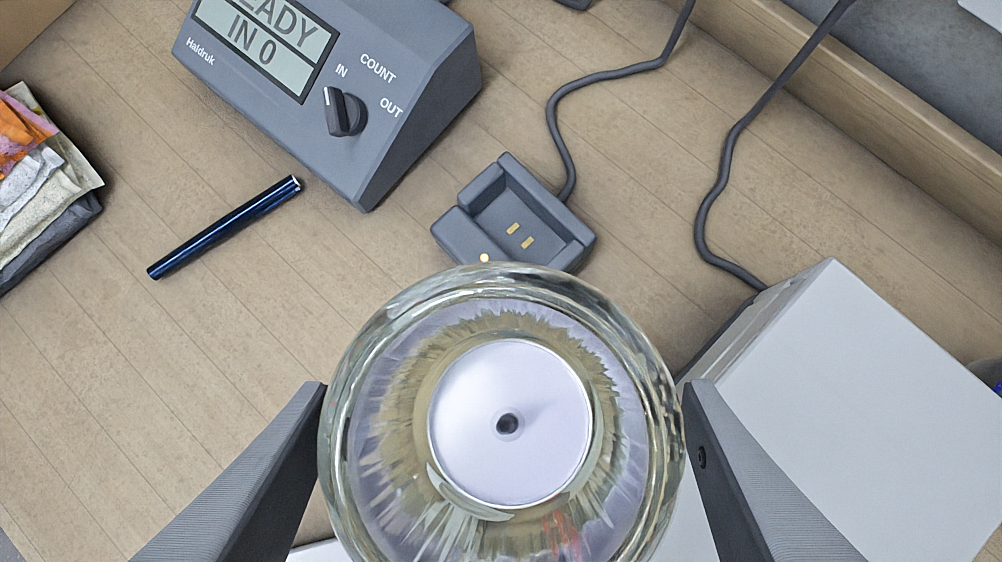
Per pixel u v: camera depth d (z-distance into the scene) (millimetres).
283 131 434
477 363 133
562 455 127
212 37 445
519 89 475
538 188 401
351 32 405
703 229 434
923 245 428
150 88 496
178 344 442
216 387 433
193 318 446
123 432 429
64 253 465
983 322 413
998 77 360
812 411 285
